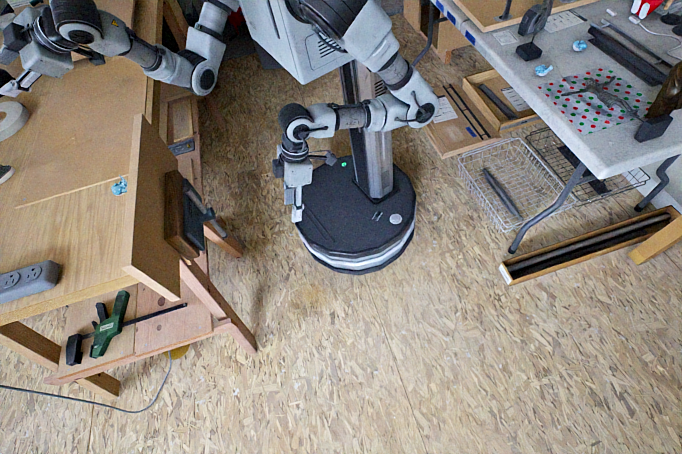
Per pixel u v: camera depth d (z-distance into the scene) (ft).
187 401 4.463
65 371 3.786
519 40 3.702
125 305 4.094
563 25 3.742
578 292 4.601
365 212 4.671
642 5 3.551
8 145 3.146
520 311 4.563
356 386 4.320
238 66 8.505
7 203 2.734
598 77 3.244
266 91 7.814
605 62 3.349
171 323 3.940
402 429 4.011
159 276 2.160
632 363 4.083
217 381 4.553
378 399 4.211
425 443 3.910
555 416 3.896
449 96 6.794
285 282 5.210
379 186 4.480
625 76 3.213
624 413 3.834
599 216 5.158
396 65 2.374
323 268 5.259
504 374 4.187
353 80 3.271
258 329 4.869
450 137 6.208
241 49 8.913
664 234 4.262
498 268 4.897
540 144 6.033
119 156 2.851
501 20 3.820
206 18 2.818
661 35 3.459
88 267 2.304
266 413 4.276
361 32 2.035
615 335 4.267
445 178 5.888
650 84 3.105
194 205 2.728
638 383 3.969
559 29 3.713
